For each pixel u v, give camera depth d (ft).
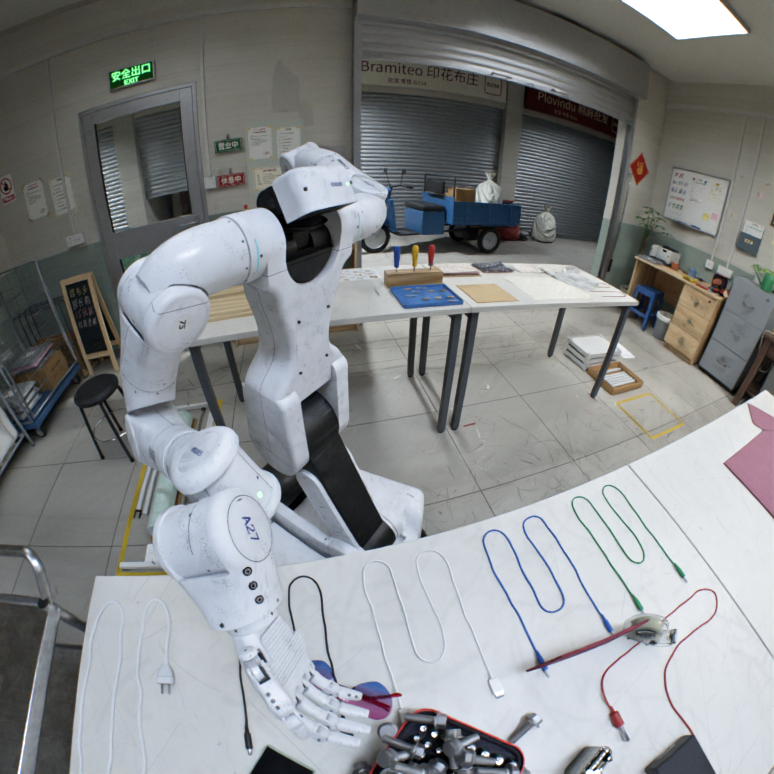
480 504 4.868
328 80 5.860
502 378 7.565
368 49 5.421
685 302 8.100
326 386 2.445
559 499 2.073
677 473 2.156
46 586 1.058
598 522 1.893
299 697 0.775
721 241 7.336
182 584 0.765
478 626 1.433
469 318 4.901
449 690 1.168
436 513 4.756
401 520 3.405
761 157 4.985
